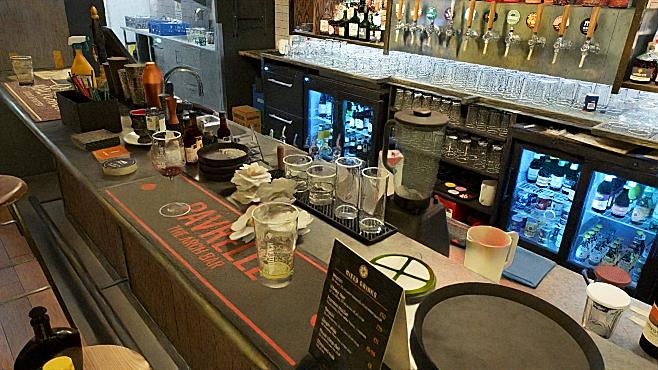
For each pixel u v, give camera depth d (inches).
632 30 85.64
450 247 56.14
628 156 89.09
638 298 93.68
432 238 49.11
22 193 77.21
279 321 31.63
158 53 244.92
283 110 170.32
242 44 190.02
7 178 79.84
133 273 87.92
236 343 30.45
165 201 48.08
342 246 26.39
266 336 30.25
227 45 185.62
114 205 46.73
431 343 30.19
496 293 35.08
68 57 114.99
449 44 115.68
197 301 34.21
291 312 32.58
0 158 145.99
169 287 72.79
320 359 28.13
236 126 98.98
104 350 43.99
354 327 25.60
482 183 120.40
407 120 44.66
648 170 86.53
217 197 49.28
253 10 185.97
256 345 29.63
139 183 51.91
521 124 106.23
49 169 156.44
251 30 190.73
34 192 142.17
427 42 120.40
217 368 65.39
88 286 86.19
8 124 144.45
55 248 113.77
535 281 49.55
